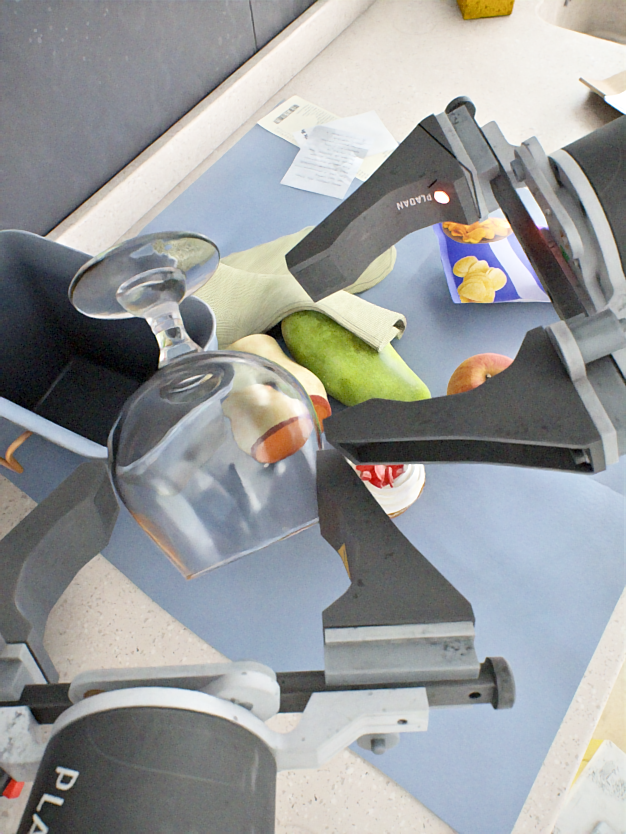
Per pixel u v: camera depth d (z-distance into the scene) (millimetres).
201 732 125
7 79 467
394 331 492
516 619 421
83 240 585
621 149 174
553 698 396
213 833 112
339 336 475
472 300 509
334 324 479
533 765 379
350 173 648
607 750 739
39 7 460
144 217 639
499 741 386
